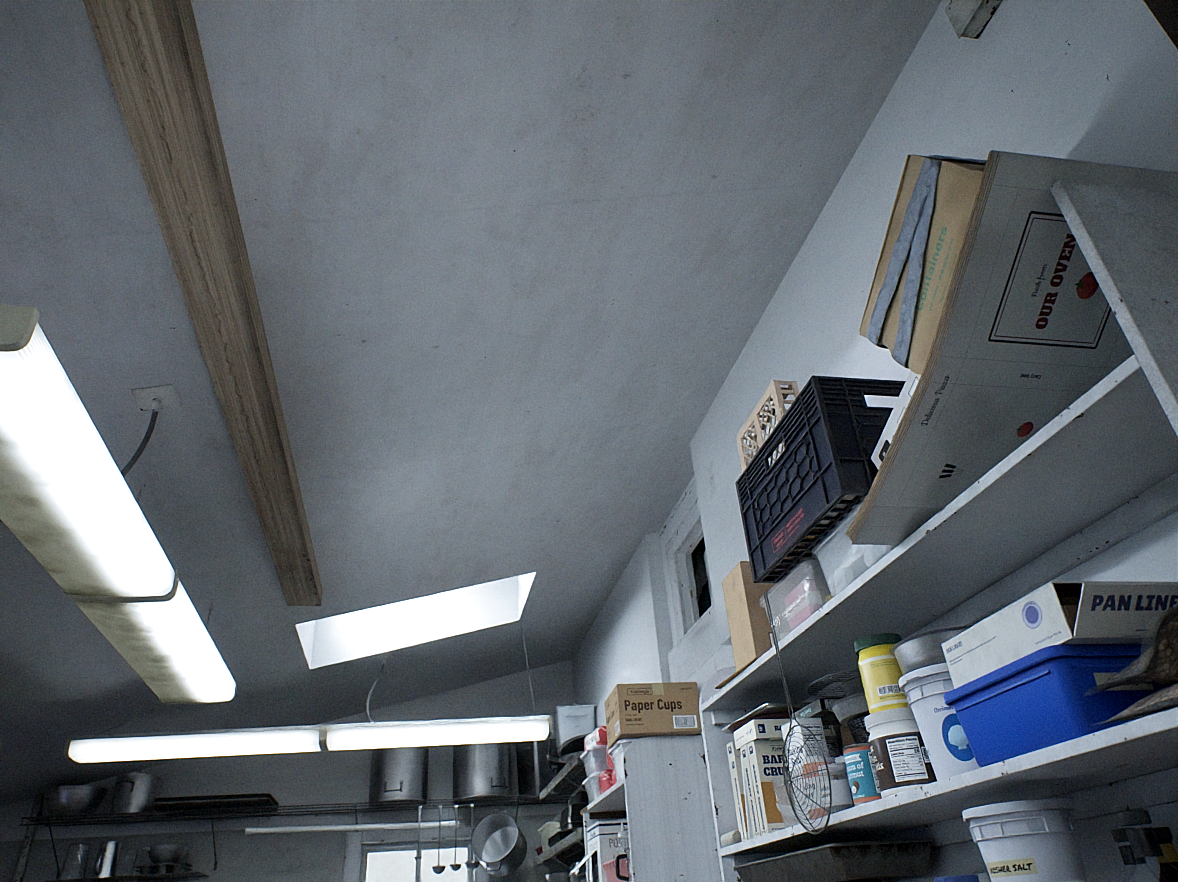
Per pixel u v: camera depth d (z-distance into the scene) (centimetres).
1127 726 102.2
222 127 163.6
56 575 221.4
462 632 492.8
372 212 193.7
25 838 502.1
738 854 230.2
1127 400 109.5
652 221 225.9
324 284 209.2
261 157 172.1
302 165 176.8
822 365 239.9
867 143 220.3
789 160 221.3
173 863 501.1
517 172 196.4
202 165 161.9
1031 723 118.4
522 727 450.3
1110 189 118.5
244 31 148.8
